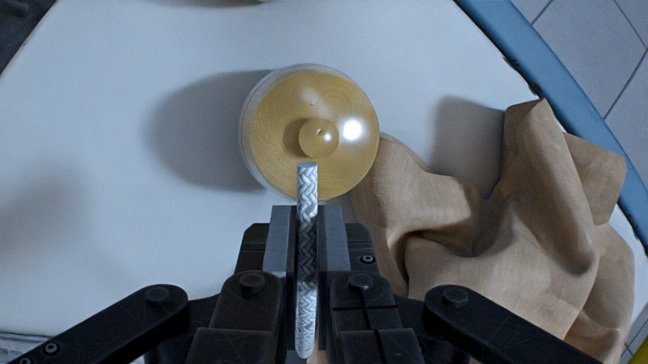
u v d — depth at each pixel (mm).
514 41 293
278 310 96
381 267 287
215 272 294
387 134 291
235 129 282
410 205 262
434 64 290
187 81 274
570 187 234
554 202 241
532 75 299
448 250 263
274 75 227
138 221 283
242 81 278
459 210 271
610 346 271
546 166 241
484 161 303
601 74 1090
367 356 77
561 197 236
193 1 267
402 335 82
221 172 285
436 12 284
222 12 270
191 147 281
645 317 1239
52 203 275
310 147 204
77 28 260
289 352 308
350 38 281
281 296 102
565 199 235
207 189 285
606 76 1093
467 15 293
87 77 266
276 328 93
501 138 302
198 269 292
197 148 281
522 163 278
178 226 287
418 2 282
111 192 279
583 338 290
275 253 118
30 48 258
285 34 277
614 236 308
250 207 290
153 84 272
